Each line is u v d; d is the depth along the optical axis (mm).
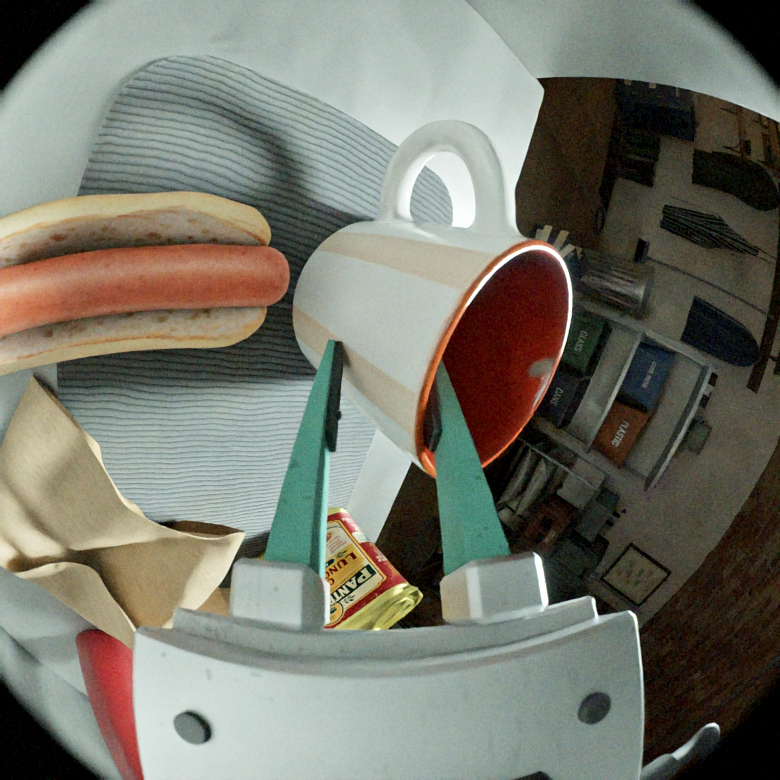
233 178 90
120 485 108
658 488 1767
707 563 1303
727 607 857
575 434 2320
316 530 57
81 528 77
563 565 1859
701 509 1468
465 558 51
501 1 76
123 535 84
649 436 1864
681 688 709
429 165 140
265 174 96
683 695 640
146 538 105
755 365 1196
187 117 66
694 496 1531
